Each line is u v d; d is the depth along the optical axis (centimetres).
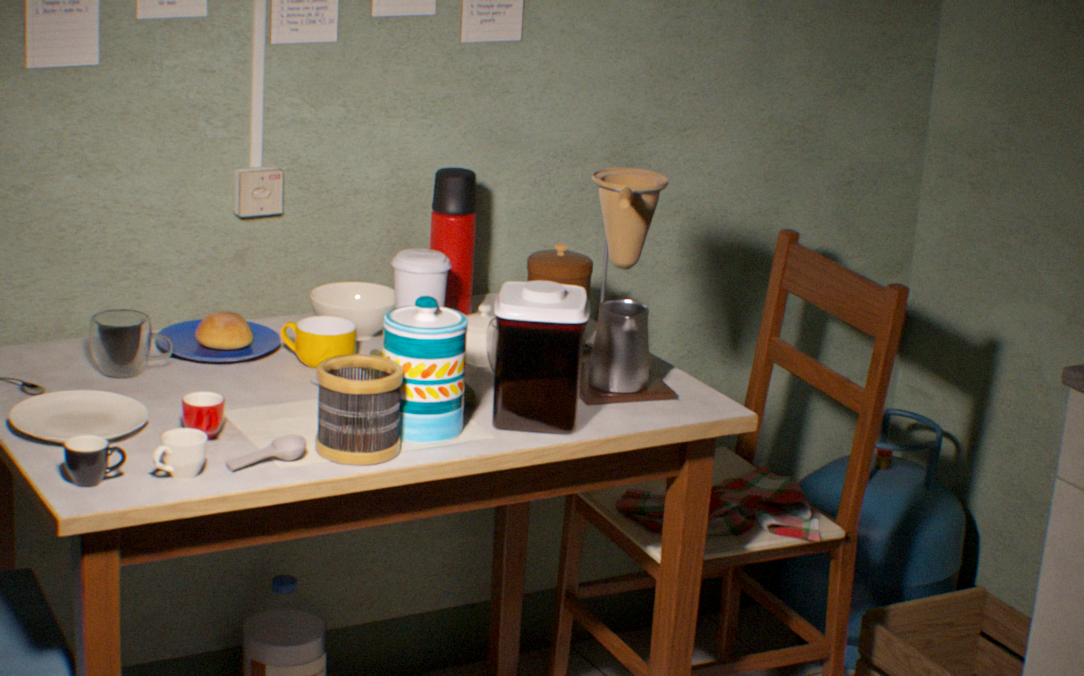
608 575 395.8
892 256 406.7
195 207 325.2
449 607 378.3
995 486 395.4
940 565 384.5
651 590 402.7
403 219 346.0
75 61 305.8
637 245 304.2
